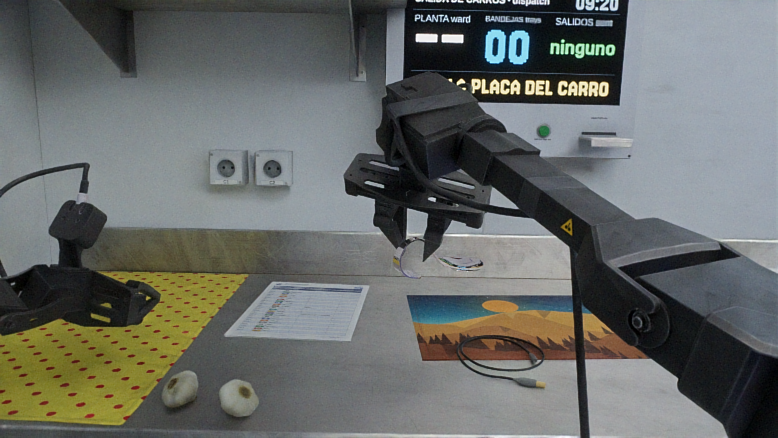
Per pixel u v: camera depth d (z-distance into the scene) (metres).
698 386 0.241
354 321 1.007
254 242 1.277
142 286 0.695
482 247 1.280
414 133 0.427
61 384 0.761
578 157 1.188
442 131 0.421
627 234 0.306
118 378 0.782
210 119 1.257
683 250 0.306
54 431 0.661
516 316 1.049
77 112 1.253
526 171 0.376
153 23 1.217
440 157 0.426
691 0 1.211
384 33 1.223
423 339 0.935
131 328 0.956
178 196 1.290
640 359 0.879
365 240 1.277
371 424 0.684
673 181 1.286
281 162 1.225
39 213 1.266
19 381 0.764
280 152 1.224
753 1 1.211
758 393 0.236
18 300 0.573
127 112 1.253
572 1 1.126
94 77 1.238
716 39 1.226
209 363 0.837
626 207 1.297
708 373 0.236
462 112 0.437
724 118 1.259
